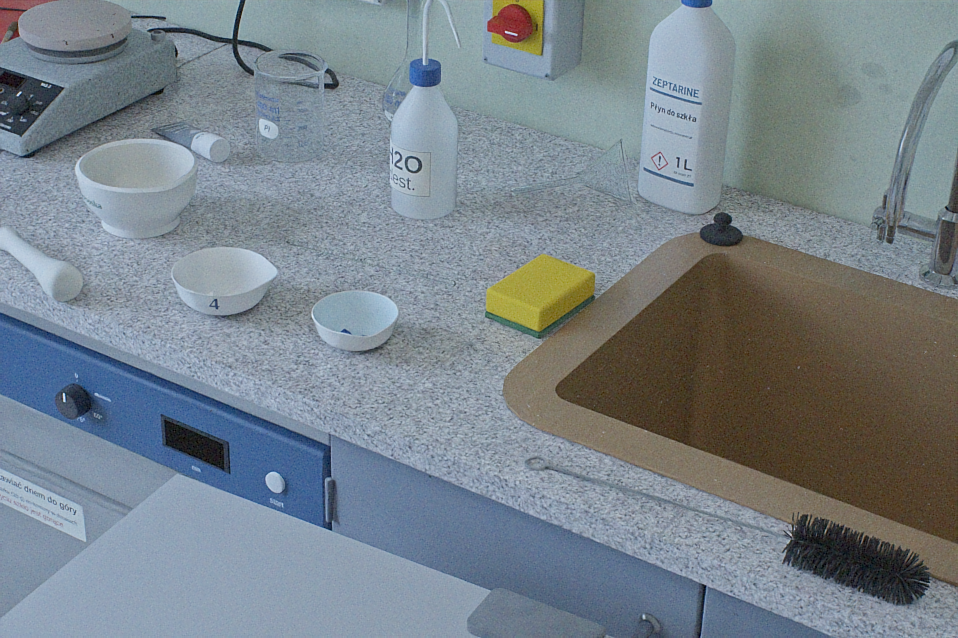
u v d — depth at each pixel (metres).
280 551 1.579
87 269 1.905
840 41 1.975
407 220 2.020
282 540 1.593
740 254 1.962
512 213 2.042
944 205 1.990
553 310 1.813
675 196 2.047
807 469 2.019
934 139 1.963
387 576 1.554
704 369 2.032
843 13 1.960
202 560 1.566
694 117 1.990
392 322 1.762
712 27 1.955
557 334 1.808
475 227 2.010
